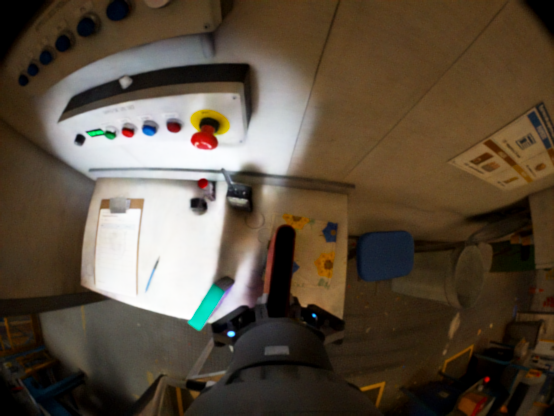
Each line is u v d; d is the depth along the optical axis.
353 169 0.479
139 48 0.139
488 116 0.178
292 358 0.087
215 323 0.160
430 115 0.236
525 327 1.192
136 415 0.586
